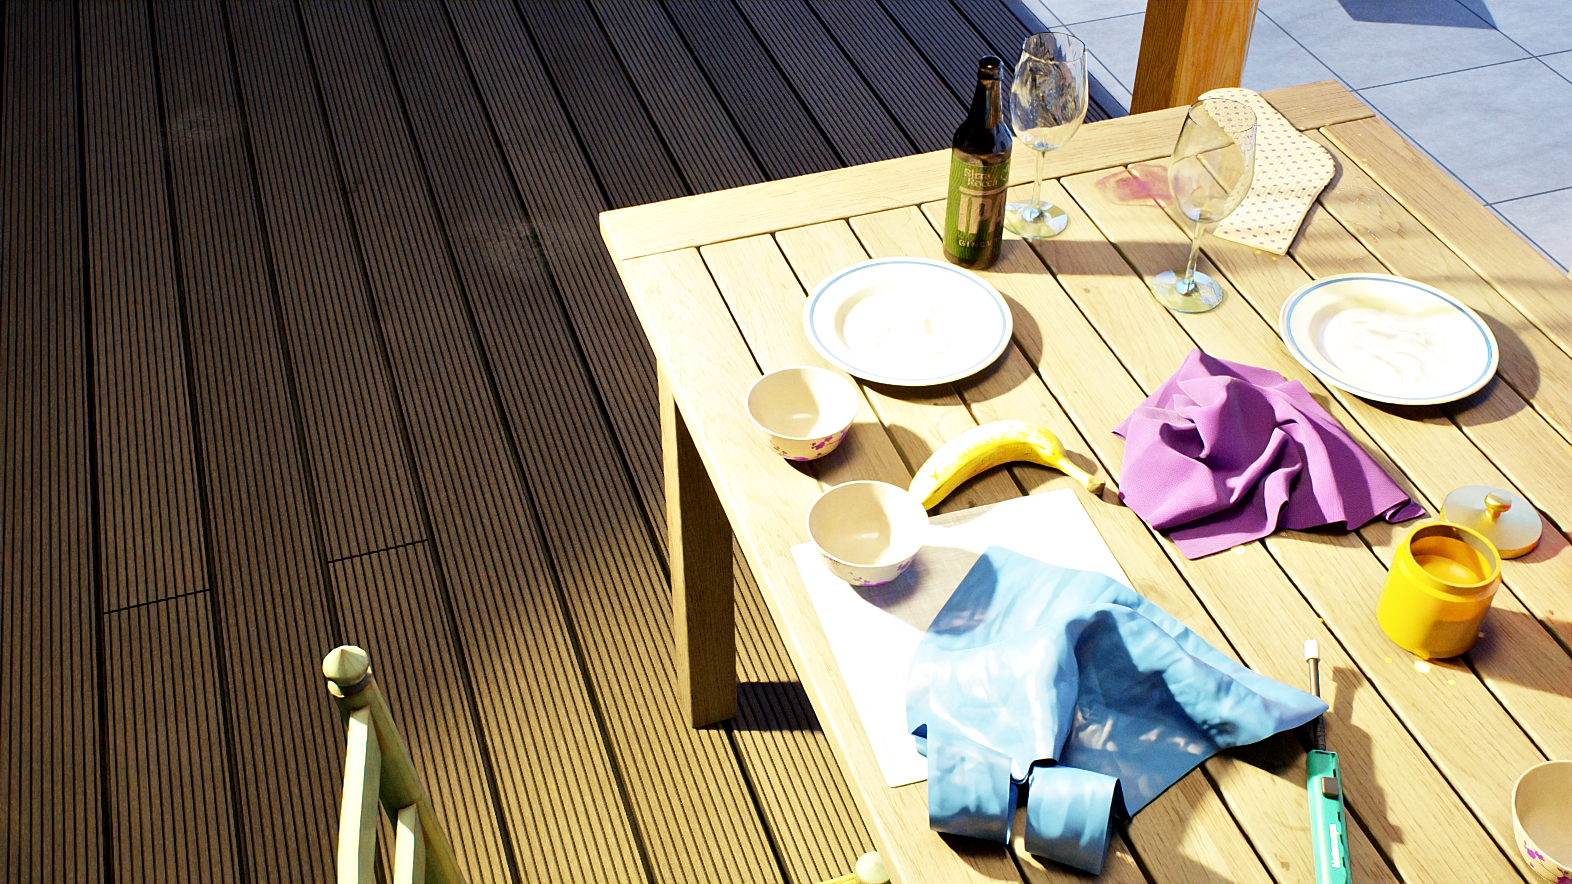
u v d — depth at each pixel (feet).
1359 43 11.702
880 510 4.438
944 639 4.210
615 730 7.095
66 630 7.505
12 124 10.813
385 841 6.670
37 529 7.991
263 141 10.657
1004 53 11.580
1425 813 3.832
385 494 8.184
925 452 4.764
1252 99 6.238
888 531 4.440
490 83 11.228
